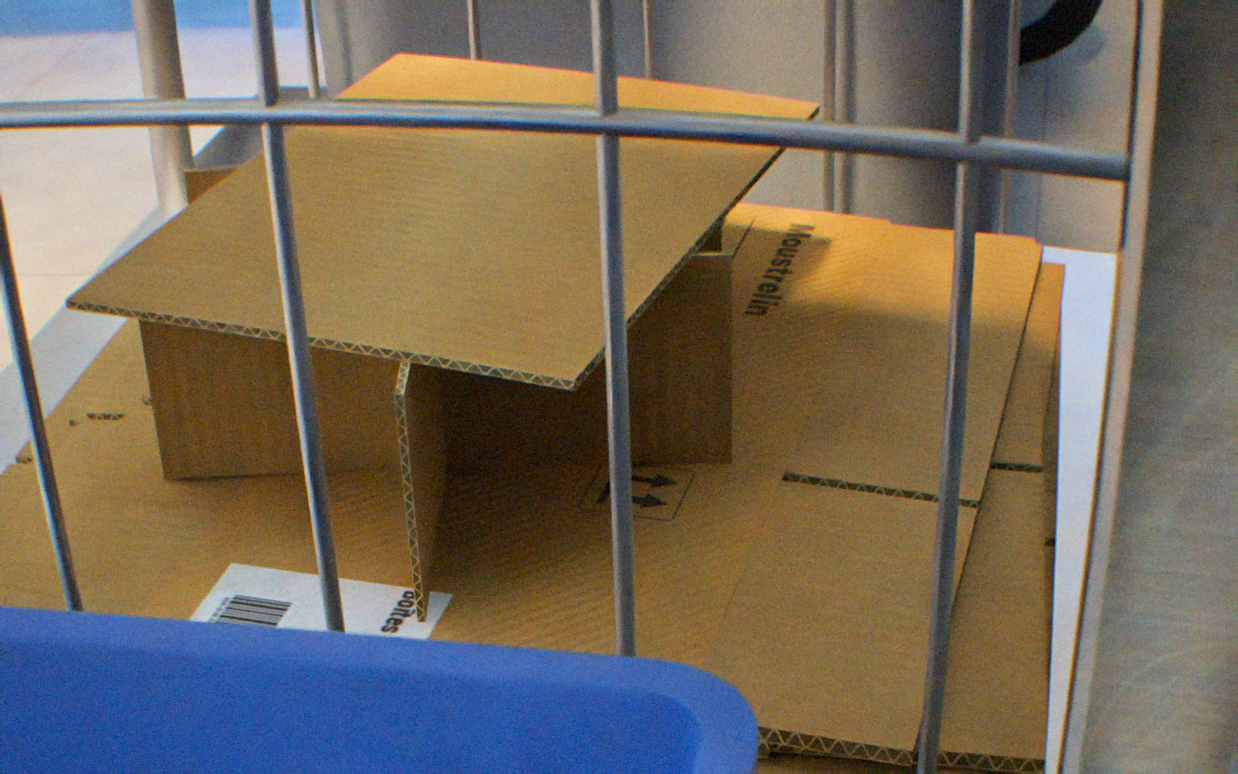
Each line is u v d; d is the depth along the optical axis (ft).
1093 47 5.485
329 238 2.361
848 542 2.368
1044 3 5.116
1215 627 1.322
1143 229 1.150
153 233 2.403
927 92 3.260
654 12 3.079
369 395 2.451
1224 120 1.090
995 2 3.175
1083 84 5.239
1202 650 1.336
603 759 1.451
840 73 3.272
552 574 2.336
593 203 2.410
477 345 2.133
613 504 1.823
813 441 2.545
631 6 3.272
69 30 5.971
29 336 4.276
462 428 2.480
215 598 2.329
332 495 2.487
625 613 1.896
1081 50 5.462
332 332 2.171
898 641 2.218
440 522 2.429
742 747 1.360
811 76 3.289
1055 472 2.622
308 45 3.231
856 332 2.768
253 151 3.852
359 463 2.515
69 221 4.751
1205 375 1.203
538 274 2.261
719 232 2.647
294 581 2.348
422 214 2.402
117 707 1.511
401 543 2.398
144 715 1.511
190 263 2.328
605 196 1.618
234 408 2.463
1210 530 1.274
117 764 1.546
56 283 4.477
